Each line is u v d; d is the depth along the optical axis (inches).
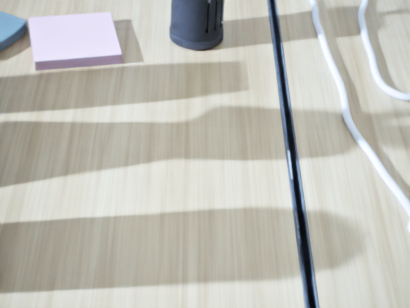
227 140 29.30
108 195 26.97
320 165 28.50
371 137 29.75
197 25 32.77
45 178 27.46
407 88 32.08
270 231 26.05
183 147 28.92
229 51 33.50
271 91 31.58
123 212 26.42
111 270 24.59
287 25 35.14
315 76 32.44
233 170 28.13
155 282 24.31
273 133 29.70
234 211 26.65
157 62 32.72
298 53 33.59
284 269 24.89
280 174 28.07
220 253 25.27
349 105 31.12
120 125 29.69
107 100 30.75
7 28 33.25
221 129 29.75
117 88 31.33
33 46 32.46
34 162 28.02
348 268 25.03
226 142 29.22
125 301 23.74
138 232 25.79
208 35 33.13
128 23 34.76
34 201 26.63
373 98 31.51
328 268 24.99
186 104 30.76
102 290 24.01
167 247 25.37
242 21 35.24
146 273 24.56
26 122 29.60
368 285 24.56
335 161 28.69
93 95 30.95
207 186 27.48
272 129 29.86
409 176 28.26
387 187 27.80
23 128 29.34
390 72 32.85
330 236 26.00
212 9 32.55
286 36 34.50
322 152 29.02
